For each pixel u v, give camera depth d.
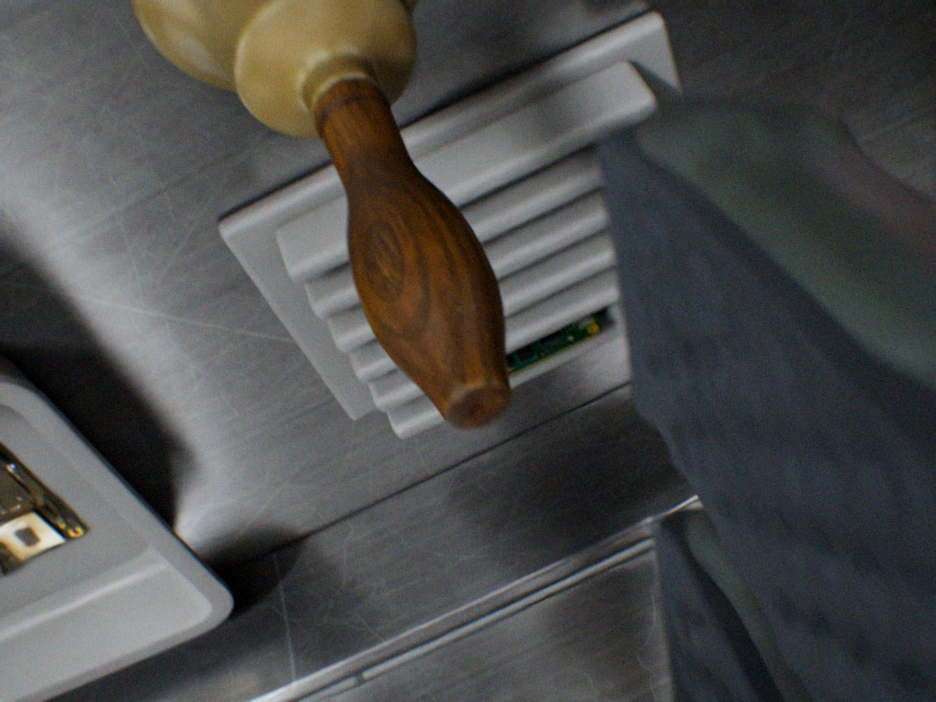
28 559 0.450
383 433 0.472
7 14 0.297
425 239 0.223
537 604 0.471
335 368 0.424
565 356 0.424
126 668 0.495
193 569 0.438
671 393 0.063
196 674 0.483
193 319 0.397
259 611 0.491
